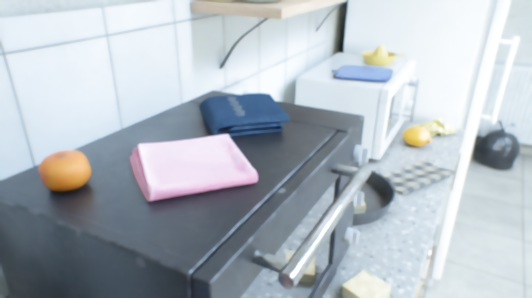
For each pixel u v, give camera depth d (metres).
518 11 3.290
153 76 0.949
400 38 1.777
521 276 2.285
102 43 0.811
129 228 0.505
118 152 0.698
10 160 0.702
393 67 1.590
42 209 0.543
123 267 0.488
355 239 0.927
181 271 0.440
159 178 0.586
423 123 1.717
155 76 0.955
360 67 1.545
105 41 0.816
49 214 0.533
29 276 0.612
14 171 0.712
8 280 0.649
